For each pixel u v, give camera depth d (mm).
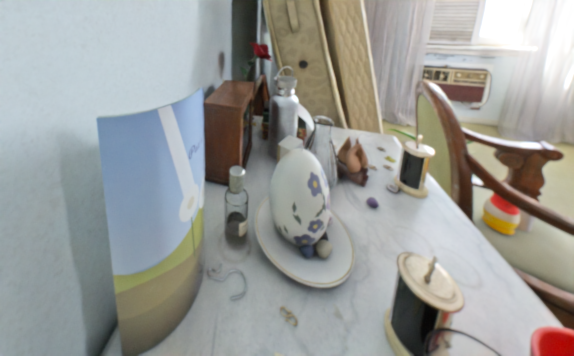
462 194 679
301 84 751
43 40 180
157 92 348
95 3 227
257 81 1473
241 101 459
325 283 289
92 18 224
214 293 292
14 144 165
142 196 208
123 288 219
